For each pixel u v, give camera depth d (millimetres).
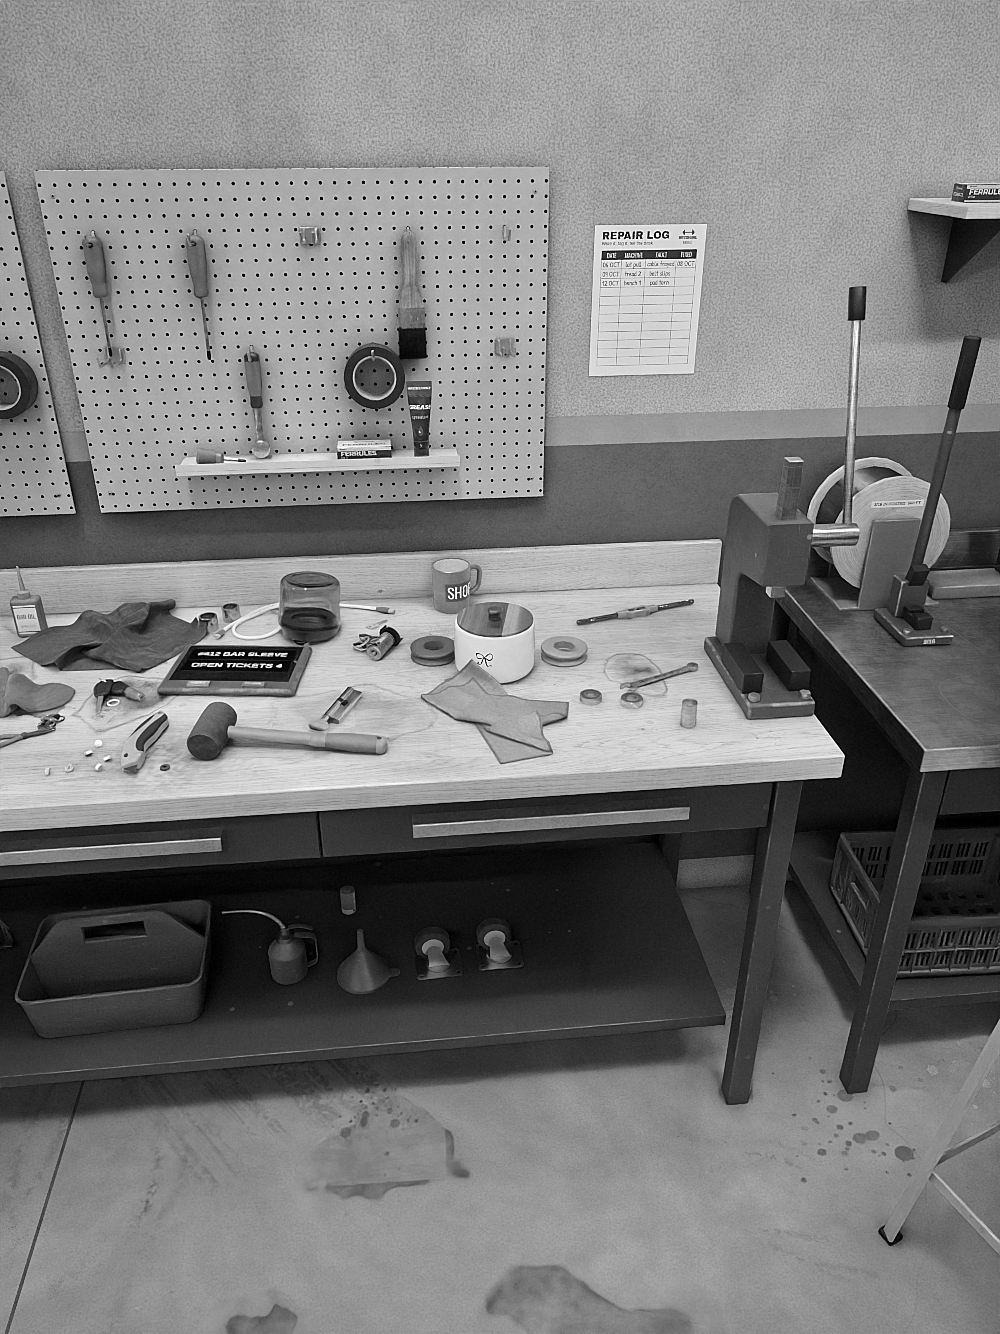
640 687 1840
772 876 1814
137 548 2098
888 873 1888
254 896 2397
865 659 1933
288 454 2011
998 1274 1793
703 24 1759
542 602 2168
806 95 1829
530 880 2444
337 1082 2157
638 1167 1979
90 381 1910
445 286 1896
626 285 1951
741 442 2126
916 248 1976
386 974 2159
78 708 1780
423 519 2133
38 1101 2118
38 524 2052
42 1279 1791
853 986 2172
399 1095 2128
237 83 1728
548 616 2106
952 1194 1697
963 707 1773
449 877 2455
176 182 1768
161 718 1709
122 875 2486
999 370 2111
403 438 2023
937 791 1761
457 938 2271
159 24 1677
